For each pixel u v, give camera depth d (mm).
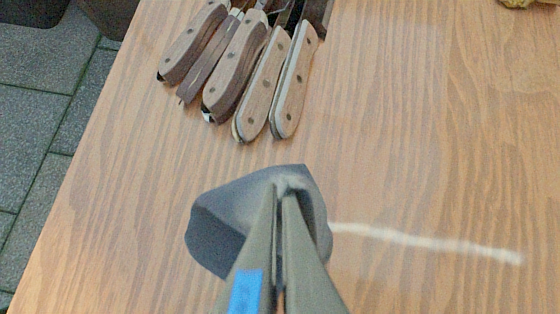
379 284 262
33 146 1126
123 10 1080
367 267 266
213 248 270
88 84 1207
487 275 263
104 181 295
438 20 350
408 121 310
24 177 1088
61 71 1229
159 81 316
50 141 1132
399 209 282
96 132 312
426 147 301
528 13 352
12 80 1219
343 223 279
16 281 977
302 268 102
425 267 266
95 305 260
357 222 279
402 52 337
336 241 274
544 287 259
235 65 288
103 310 259
